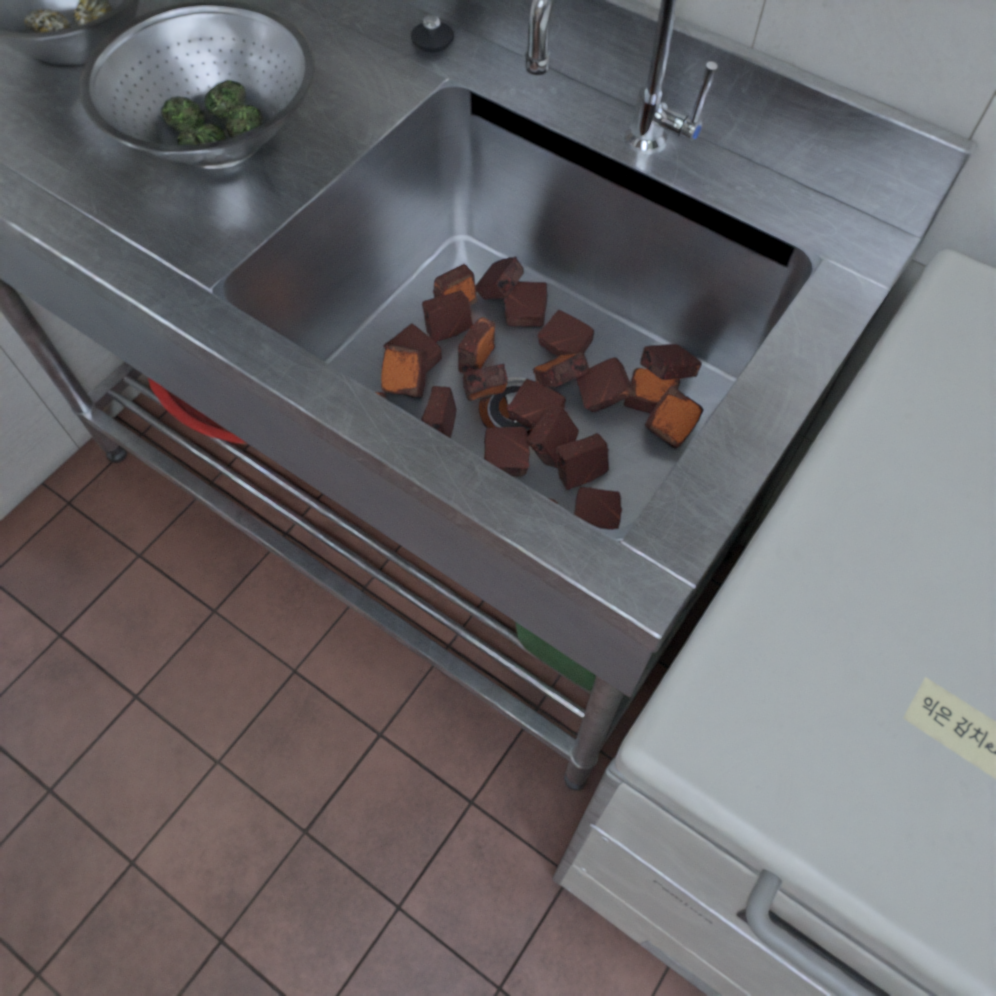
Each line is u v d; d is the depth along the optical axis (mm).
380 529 1052
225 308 963
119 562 1747
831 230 1024
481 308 1300
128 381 1737
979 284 882
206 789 1545
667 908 1030
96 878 1476
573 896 1469
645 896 1058
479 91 1134
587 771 1424
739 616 715
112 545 1764
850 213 1037
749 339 1170
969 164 946
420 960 1423
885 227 1027
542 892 1472
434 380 1238
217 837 1508
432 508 886
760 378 925
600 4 1041
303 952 1427
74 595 1714
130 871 1482
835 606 720
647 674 1465
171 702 1617
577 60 1119
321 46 1173
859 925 619
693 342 1240
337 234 1119
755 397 913
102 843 1502
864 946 667
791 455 1478
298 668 1649
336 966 1418
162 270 988
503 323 1287
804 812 644
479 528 851
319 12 1207
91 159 1070
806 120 995
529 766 1568
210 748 1578
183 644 1669
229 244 1007
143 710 1610
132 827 1515
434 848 1503
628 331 1282
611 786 758
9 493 1771
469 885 1476
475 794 1545
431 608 1516
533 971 1417
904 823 641
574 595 833
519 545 832
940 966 600
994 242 993
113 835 1508
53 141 1084
